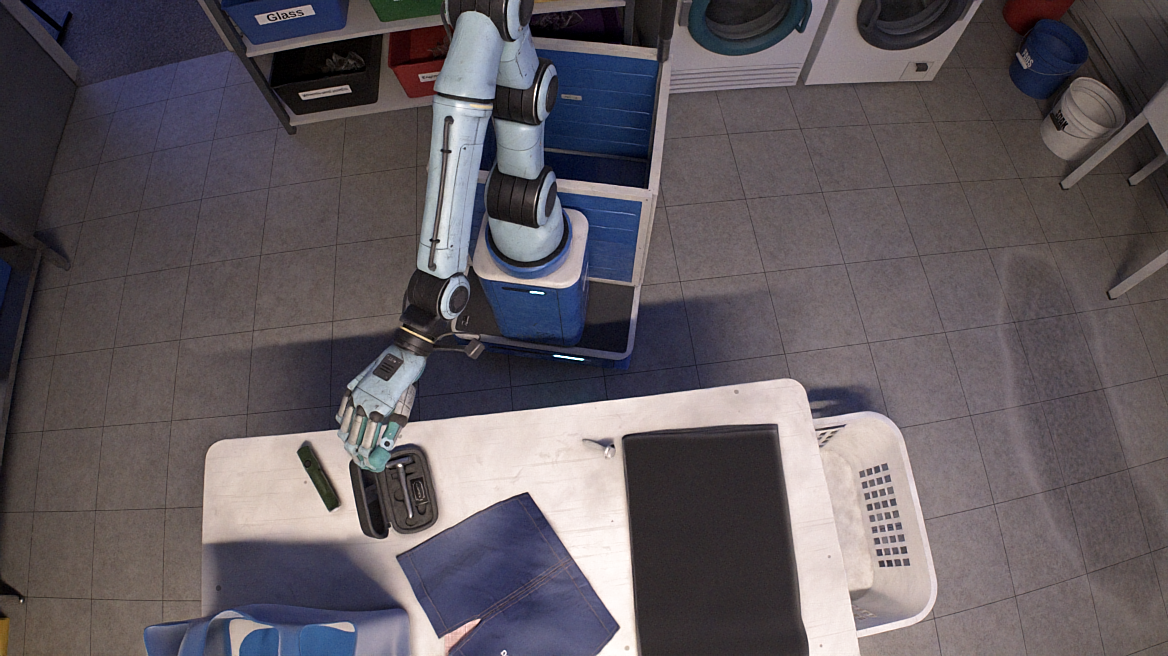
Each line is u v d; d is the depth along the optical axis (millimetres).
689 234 2167
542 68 1003
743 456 1133
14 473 1843
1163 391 1912
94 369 1997
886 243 2148
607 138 1973
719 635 999
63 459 1868
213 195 2267
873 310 2050
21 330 1860
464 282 926
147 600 1699
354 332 2042
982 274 2099
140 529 1785
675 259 2130
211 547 1082
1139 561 1691
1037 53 2258
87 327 2060
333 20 1917
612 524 1101
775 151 2301
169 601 1701
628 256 1723
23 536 1759
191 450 1888
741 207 2207
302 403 1949
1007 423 1890
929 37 2122
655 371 1980
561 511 1111
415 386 903
